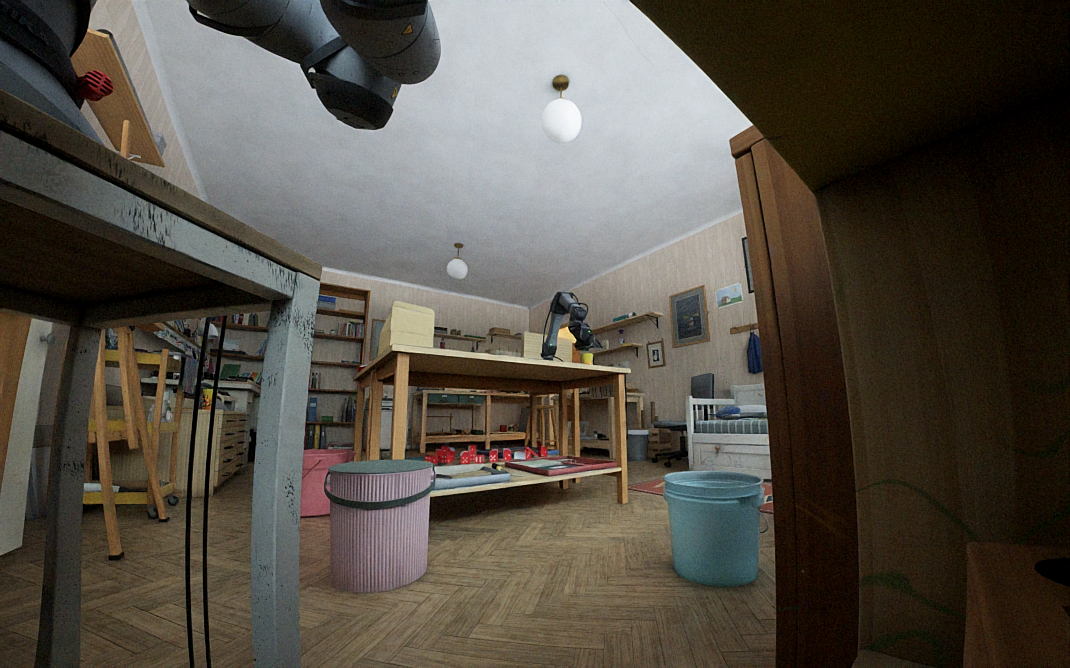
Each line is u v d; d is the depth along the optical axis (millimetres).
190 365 1569
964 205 152
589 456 4262
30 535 899
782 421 267
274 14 357
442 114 2373
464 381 2051
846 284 199
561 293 1928
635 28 1790
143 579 788
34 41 165
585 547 1274
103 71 1080
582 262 4894
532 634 735
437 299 5803
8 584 627
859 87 138
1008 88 121
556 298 1937
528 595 916
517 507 1872
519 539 1368
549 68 2047
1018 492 126
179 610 684
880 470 176
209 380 2694
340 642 668
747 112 160
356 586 897
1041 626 59
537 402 6341
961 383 151
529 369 1845
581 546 1285
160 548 1014
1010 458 131
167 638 575
